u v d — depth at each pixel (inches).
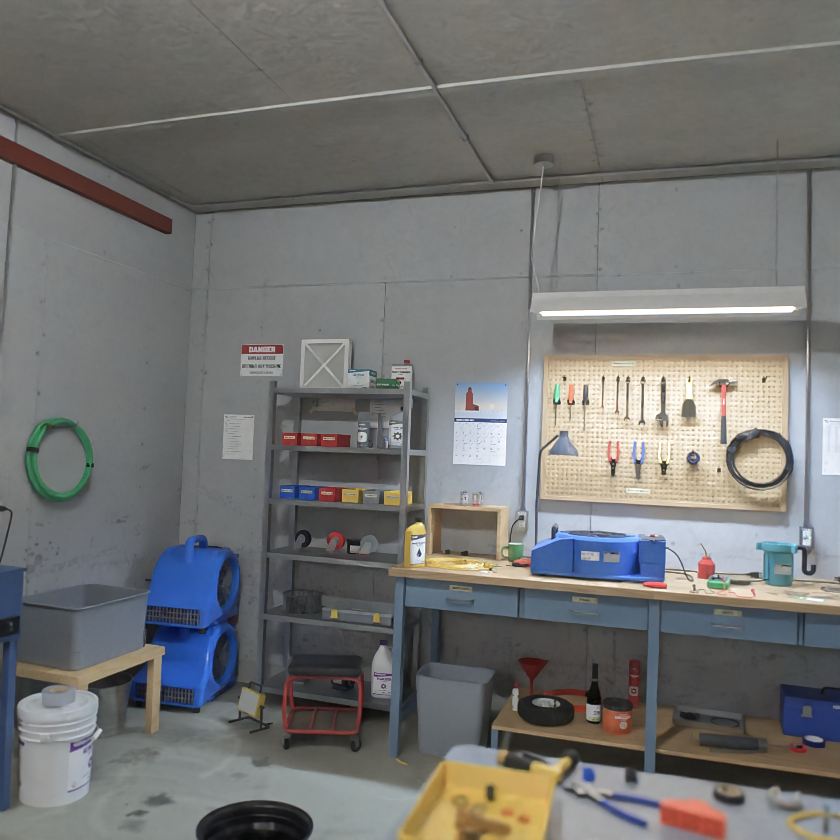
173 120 136.42
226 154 152.90
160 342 179.86
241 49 111.71
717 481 149.19
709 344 152.04
